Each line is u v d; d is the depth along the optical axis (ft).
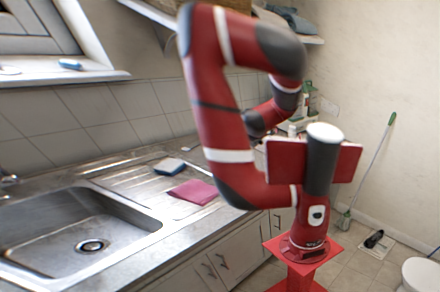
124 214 3.001
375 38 4.108
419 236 7.740
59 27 2.427
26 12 2.224
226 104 1.672
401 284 6.360
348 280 6.415
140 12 2.374
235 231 3.610
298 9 4.147
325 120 5.627
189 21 1.376
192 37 1.411
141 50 2.810
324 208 2.392
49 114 2.471
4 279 1.983
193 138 3.902
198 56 1.458
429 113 4.756
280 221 4.512
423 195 6.394
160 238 2.664
